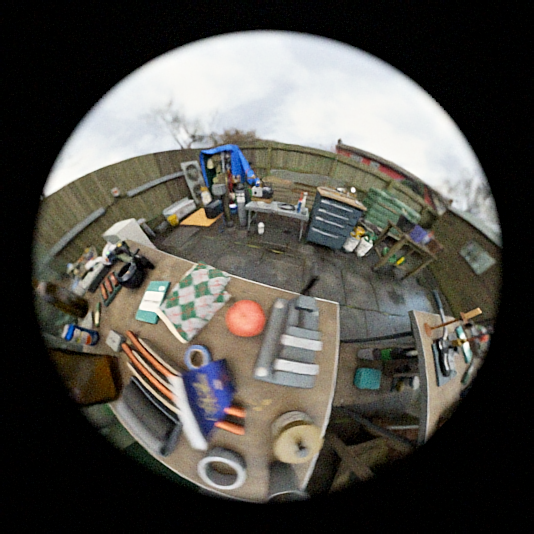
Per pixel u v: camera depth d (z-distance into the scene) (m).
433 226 1.379
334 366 0.183
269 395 0.148
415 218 1.419
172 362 0.159
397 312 0.952
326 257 1.561
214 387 0.100
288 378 0.120
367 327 0.886
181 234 1.792
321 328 0.247
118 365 0.100
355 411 0.369
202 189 2.149
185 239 1.687
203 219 2.155
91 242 0.617
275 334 0.229
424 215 1.615
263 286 0.322
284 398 0.144
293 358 0.159
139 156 0.859
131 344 0.154
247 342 0.223
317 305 0.288
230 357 0.197
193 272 0.303
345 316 0.990
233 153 1.721
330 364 0.187
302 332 0.168
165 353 0.172
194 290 0.270
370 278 1.335
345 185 2.447
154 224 1.892
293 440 0.060
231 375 0.172
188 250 1.520
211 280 0.296
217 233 1.807
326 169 2.312
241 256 1.476
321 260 1.509
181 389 0.055
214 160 1.951
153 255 0.381
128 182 0.936
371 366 0.446
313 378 0.118
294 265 1.421
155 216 1.847
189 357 0.170
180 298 0.250
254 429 0.095
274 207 1.441
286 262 1.445
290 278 1.288
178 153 1.604
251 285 0.322
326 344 0.220
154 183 1.447
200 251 1.512
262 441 0.075
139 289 0.268
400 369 0.346
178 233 1.818
